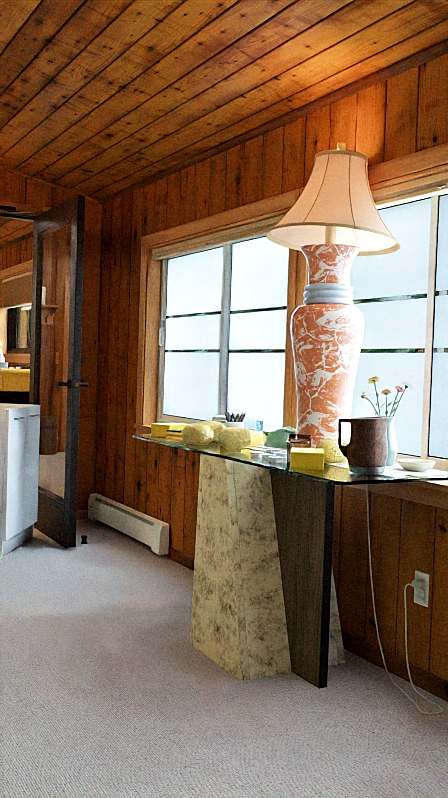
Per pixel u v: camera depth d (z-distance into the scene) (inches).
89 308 227.70
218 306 177.11
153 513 195.22
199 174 176.50
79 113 166.15
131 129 168.93
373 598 121.28
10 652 122.74
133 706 104.84
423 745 96.58
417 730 100.59
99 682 112.35
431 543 113.50
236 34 121.46
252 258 167.67
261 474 123.57
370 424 102.79
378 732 99.67
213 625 122.57
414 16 107.09
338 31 114.64
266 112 146.59
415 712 105.92
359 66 123.17
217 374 177.12
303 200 120.64
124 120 164.81
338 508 132.05
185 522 180.29
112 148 183.01
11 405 202.31
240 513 120.44
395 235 129.37
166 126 163.30
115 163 193.72
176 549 184.06
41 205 220.07
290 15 113.15
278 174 148.95
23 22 131.96
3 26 134.88
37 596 152.44
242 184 160.33
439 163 112.45
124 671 116.68
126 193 211.45
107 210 224.43
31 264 287.22
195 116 155.21
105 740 95.12
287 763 91.05
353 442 103.79
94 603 149.21
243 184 159.95
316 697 109.71
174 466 185.52
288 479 120.01
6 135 189.56
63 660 120.18
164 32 125.41
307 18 112.99
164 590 159.40
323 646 112.75
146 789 84.45
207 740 96.00
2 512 179.64
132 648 126.24
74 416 189.50
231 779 87.09
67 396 192.24
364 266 136.02
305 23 114.38
